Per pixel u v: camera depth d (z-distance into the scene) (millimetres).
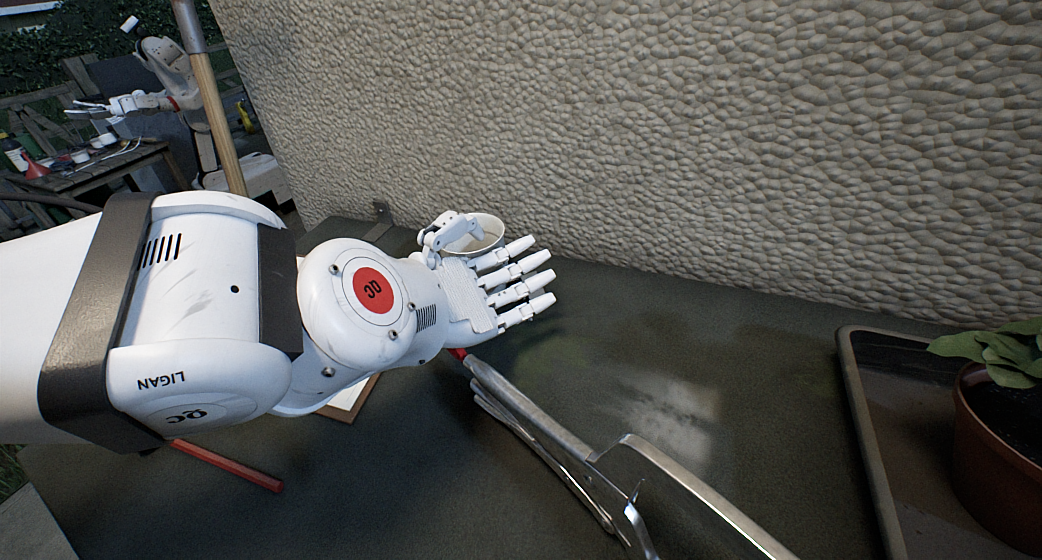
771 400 337
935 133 311
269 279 200
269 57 653
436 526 308
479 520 305
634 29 372
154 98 2247
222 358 159
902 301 376
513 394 320
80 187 2119
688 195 422
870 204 351
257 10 613
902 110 313
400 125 580
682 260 462
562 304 469
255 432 409
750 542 170
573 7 389
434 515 314
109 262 170
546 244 552
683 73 370
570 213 507
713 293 439
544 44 420
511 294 401
